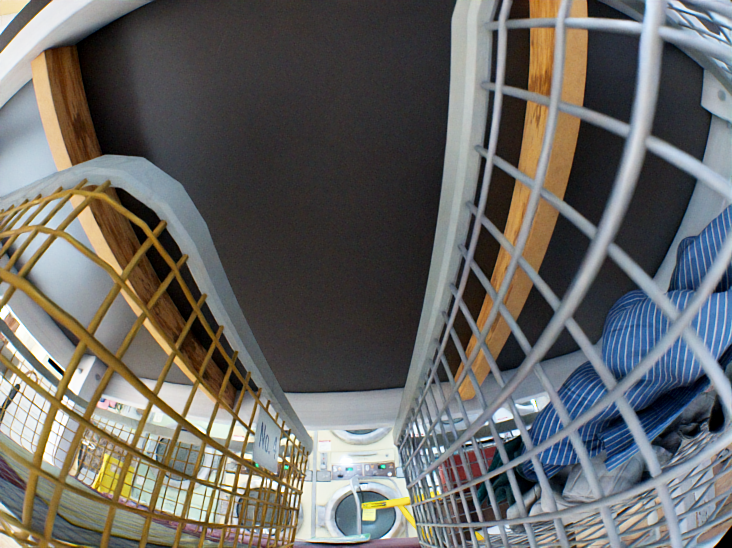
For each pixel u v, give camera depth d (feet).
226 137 1.022
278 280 1.455
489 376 2.156
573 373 0.667
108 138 0.960
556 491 0.543
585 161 1.078
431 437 1.426
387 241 1.328
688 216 1.199
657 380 0.380
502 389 0.356
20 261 1.368
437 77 0.911
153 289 1.376
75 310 1.676
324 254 1.363
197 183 1.127
